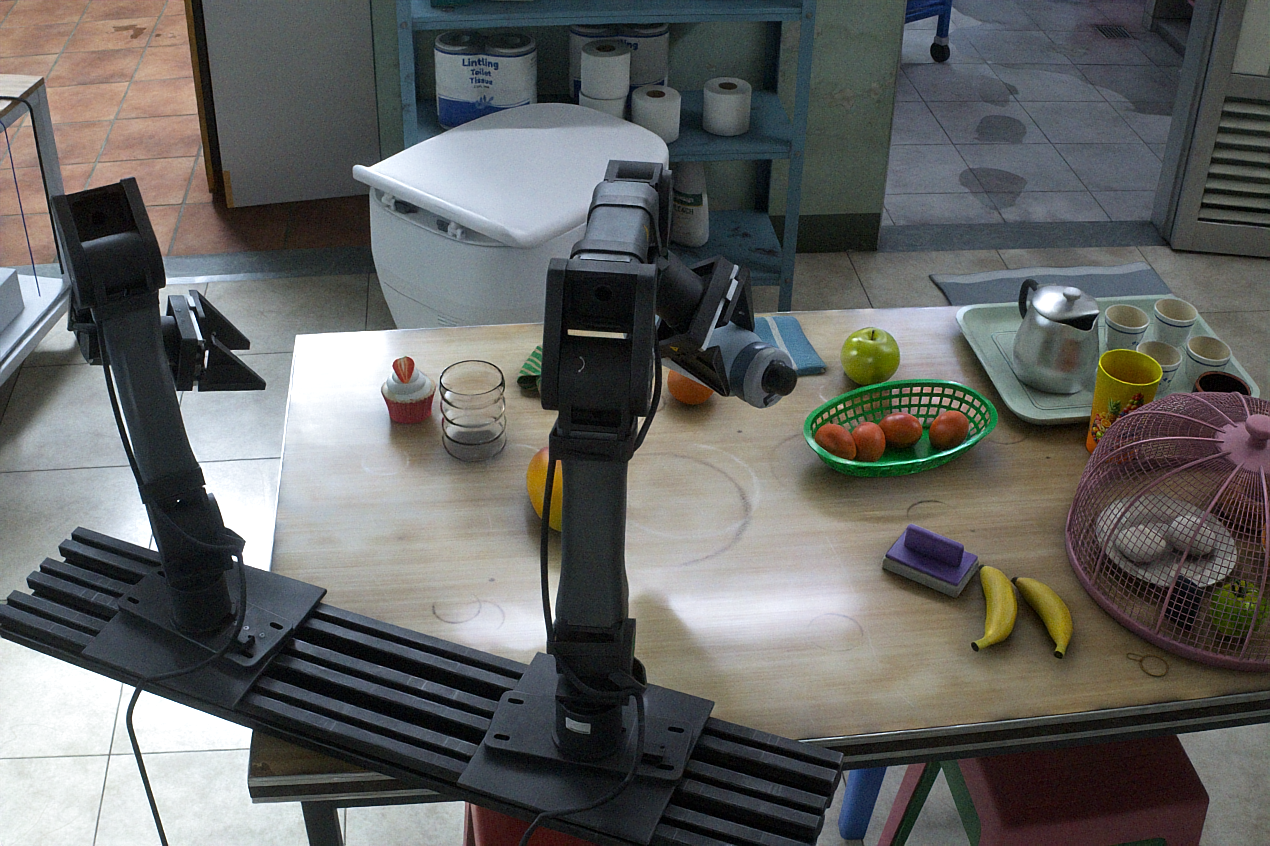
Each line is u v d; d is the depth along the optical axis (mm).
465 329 2069
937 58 4891
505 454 1841
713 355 1473
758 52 3469
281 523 1721
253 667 1458
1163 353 1993
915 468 1792
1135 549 1683
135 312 1399
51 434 3094
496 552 1693
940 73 4821
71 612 1526
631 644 1328
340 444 1848
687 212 3475
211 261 3690
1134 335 2026
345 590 1633
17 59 4799
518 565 1676
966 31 5153
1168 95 4775
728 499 1783
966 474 1835
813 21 3075
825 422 1863
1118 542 1702
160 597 1529
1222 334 3560
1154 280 3740
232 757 2396
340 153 3915
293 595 1555
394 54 3355
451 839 2282
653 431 1889
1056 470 1846
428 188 2729
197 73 3690
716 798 1360
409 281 2744
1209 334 2077
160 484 1417
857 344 1946
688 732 1405
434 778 1399
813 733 1483
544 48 3396
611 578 1293
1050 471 1844
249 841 2258
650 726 1410
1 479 2964
